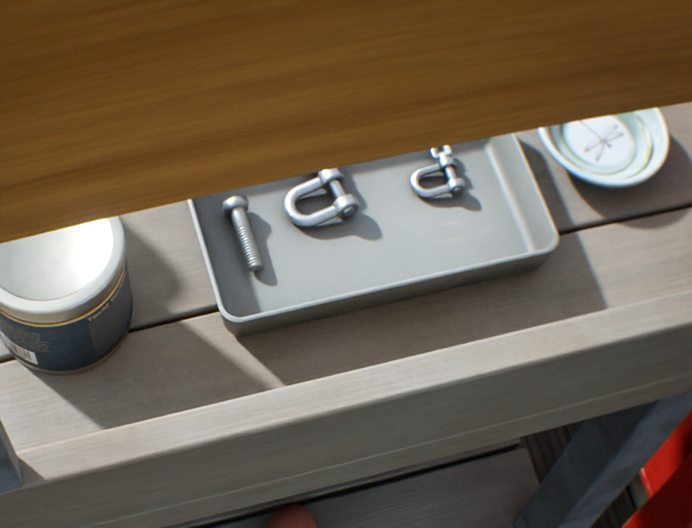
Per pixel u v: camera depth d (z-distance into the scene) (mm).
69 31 369
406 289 774
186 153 448
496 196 824
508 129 486
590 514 1197
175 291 801
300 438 696
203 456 682
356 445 732
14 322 717
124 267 727
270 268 803
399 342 787
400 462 785
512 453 1387
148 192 465
